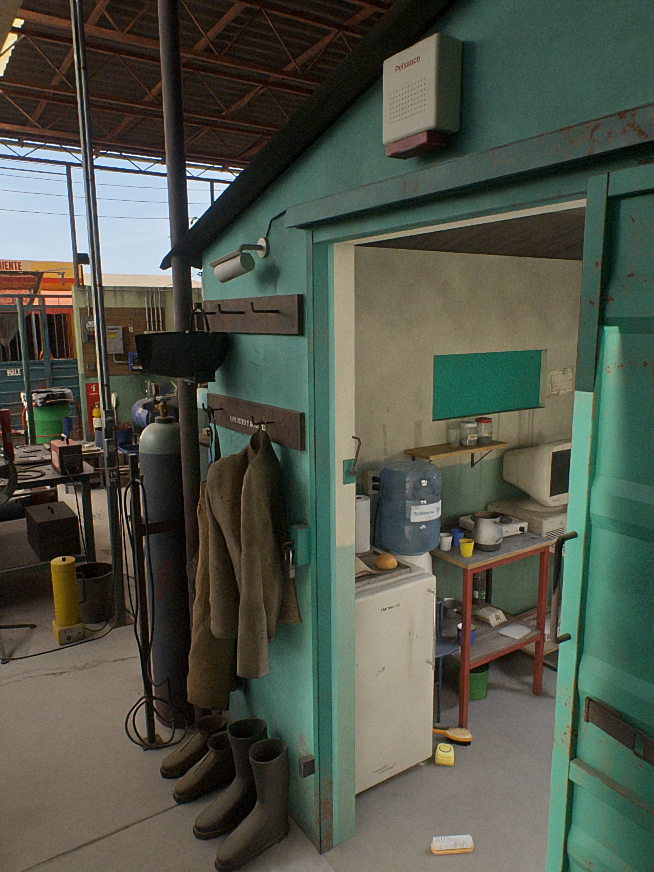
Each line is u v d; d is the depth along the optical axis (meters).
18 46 6.520
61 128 8.917
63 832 2.364
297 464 2.094
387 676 2.475
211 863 2.223
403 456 3.068
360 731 2.439
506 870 2.183
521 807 2.462
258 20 6.193
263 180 2.014
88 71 7.209
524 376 3.519
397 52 1.484
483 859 2.228
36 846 2.302
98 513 6.272
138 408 8.256
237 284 2.307
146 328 10.206
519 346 3.405
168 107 2.422
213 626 2.287
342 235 1.757
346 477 2.067
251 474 2.018
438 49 1.304
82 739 2.888
